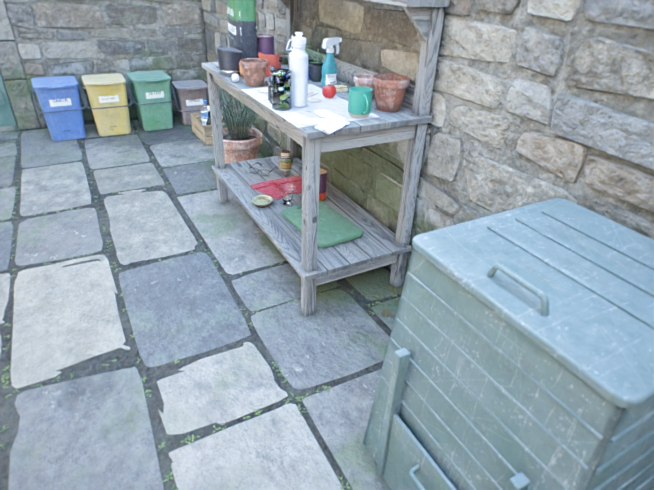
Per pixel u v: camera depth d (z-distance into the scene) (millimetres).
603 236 1142
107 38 4006
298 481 1403
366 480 1414
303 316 2056
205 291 2181
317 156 1685
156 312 2039
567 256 1054
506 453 956
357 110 1745
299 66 1780
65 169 3329
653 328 846
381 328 2011
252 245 2549
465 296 983
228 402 1643
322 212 2345
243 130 3307
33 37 3746
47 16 3729
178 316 2022
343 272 2056
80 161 3470
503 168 1607
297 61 1770
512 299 907
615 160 1270
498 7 1476
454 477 1124
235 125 3540
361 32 2176
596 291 933
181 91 4121
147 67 4264
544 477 879
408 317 1179
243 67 2093
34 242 2486
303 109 1839
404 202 2042
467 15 1600
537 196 1506
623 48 1181
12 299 2077
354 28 2204
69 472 1399
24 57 3781
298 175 2808
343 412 1625
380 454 1375
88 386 1679
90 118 4225
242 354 1845
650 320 861
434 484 1158
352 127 1676
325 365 1811
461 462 1091
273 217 2337
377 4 2026
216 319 2015
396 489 1354
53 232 2581
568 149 1373
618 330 841
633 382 734
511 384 912
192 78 4491
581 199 1383
